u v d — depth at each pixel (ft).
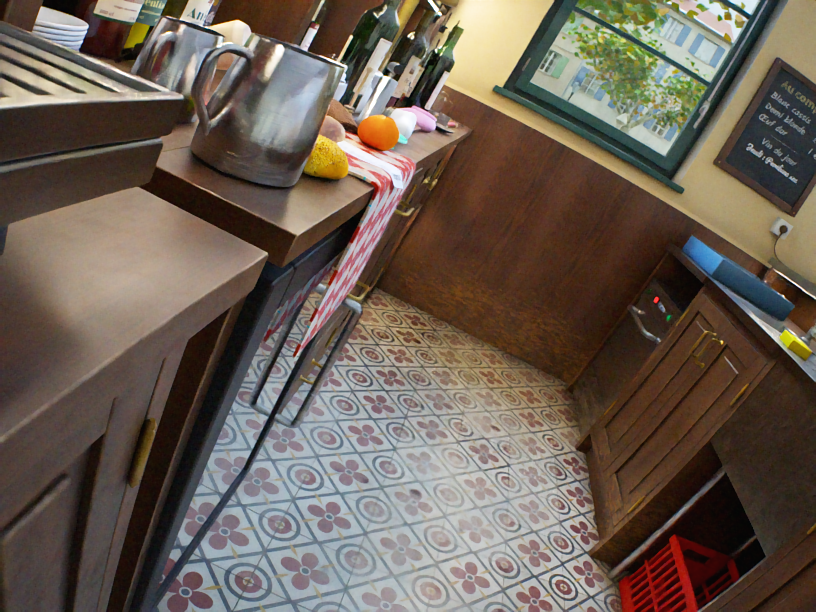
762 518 3.461
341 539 4.290
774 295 6.292
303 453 5.013
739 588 3.222
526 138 7.899
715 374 5.138
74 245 0.823
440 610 4.019
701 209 7.795
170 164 1.328
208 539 3.709
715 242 7.929
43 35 1.579
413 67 4.381
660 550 4.871
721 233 7.861
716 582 4.763
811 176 7.210
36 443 0.541
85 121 0.549
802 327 7.211
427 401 6.778
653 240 8.103
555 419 7.835
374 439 5.670
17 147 0.466
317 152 1.736
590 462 7.014
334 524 4.405
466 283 8.861
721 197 7.669
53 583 1.068
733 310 5.268
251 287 1.141
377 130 2.580
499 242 8.535
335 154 1.777
